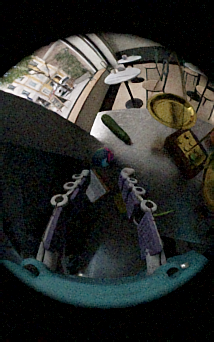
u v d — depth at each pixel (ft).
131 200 0.223
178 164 0.617
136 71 1.602
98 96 4.588
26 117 0.451
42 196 3.416
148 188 0.815
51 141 0.810
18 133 0.444
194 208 0.474
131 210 0.213
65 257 2.570
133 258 3.029
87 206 5.227
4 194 1.580
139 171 0.888
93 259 4.548
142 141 0.889
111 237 4.063
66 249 5.220
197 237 0.321
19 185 2.273
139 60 3.043
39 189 3.230
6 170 1.658
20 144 0.501
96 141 1.259
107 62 3.922
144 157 0.868
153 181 0.794
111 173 1.073
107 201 1.065
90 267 4.619
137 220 0.193
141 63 3.316
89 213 5.095
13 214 1.885
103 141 1.187
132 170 0.831
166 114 0.407
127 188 0.278
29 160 2.559
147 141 0.856
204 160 0.375
